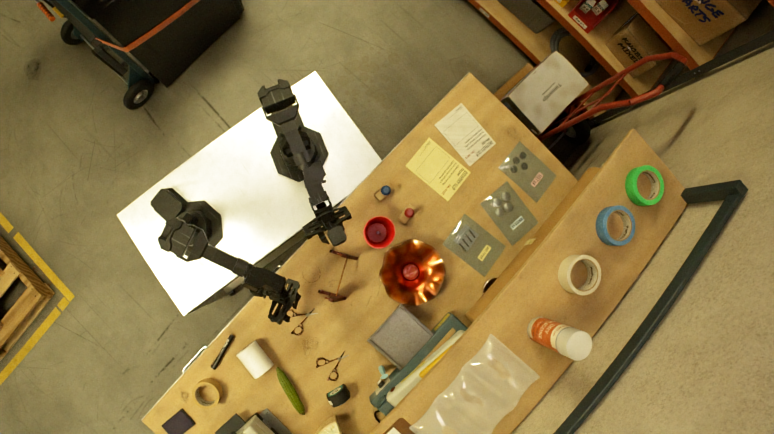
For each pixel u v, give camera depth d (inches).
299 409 58.31
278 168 64.77
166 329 91.83
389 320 58.72
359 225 61.64
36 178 90.20
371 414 60.51
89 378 89.34
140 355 90.91
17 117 90.28
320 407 59.89
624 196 43.98
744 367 25.59
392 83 99.29
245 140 64.84
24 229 89.37
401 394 54.99
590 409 34.38
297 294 56.42
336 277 61.00
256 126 65.10
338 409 60.11
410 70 99.86
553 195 64.64
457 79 100.84
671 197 44.62
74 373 89.02
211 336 92.77
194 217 59.43
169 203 61.25
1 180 89.26
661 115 71.06
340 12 98.98
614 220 43.72
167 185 63.38
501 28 99.03
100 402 89.31
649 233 44.10
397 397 55.14
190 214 57.79
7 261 84.19
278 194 64.95
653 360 33.56
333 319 60.68
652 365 33.24
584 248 43.22
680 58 54.33
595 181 43.70
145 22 70.41
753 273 30.49
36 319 88.69
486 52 101.93
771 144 39.33
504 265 63.37
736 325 28.55
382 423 40.51
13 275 83.58
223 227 63.93
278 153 64.88
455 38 101.35
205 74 95.30
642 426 29.34
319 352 60.27
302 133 58.90
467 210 63.22
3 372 87.18
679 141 58.24
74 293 89.99
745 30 64.82
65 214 90.61
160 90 94.11
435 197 62.86
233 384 58.88
